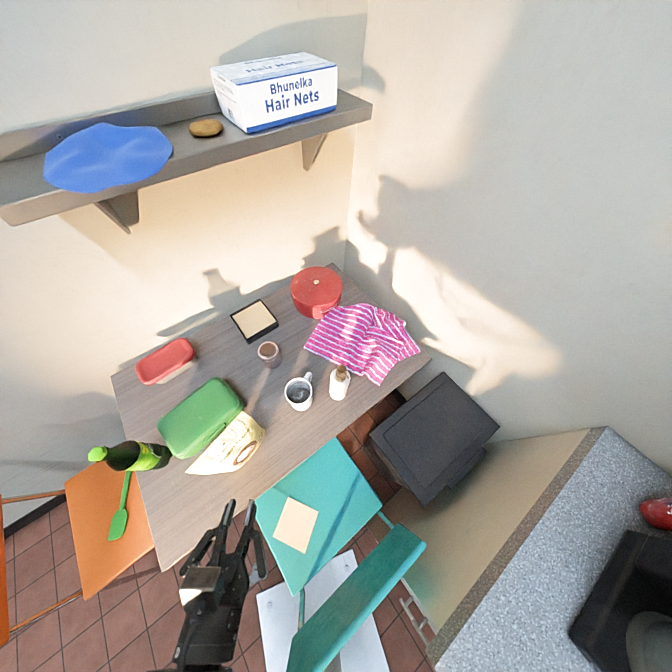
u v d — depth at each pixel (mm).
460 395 879
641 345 432
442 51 451
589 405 559
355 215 908
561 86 358
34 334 587
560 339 538
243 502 605
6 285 492
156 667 932
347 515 823
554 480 517
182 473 637
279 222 777
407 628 988
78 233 501
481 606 396
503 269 562
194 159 400
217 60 442
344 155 743
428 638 974
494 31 385
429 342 932
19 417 724
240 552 359
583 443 552
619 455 514
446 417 833
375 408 1450
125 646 959
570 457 543
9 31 314
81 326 640
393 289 948
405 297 912
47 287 535
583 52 328
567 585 410
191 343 840
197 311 840
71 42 345
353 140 724
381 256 905
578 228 422
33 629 981
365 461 1303
